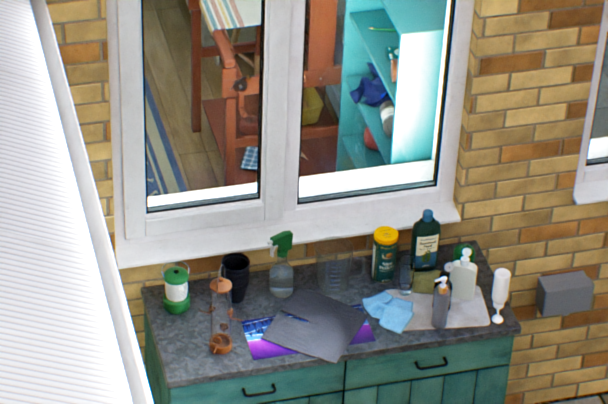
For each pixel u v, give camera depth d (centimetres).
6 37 470.6
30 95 452.4
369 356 580.7
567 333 667.7
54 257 400.5
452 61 582.8
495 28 571.1
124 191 578.1
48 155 433.6
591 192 626.4
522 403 686.1
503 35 574.2
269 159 585.1
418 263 608.2
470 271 591.8
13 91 450.1
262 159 587.3
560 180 619.1
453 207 616.7
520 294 648.6
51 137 440.9
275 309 593.5
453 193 616.9
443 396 604.6
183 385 567.5
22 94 451.0
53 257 400.4
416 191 613.7
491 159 605.0
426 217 597.7
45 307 384.1
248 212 596.7
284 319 588.8
